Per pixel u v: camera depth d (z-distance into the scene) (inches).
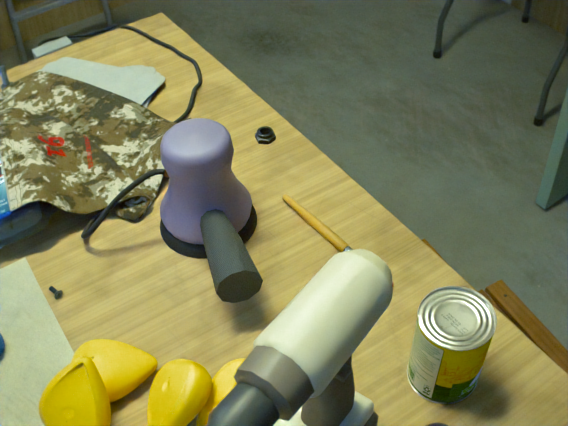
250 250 33.34
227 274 28.33
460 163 86.20
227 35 109.54
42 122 38.46
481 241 76.78
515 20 112.04
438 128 91.26
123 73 43.74
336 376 19.58
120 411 27.23
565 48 84.12
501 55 104.09
